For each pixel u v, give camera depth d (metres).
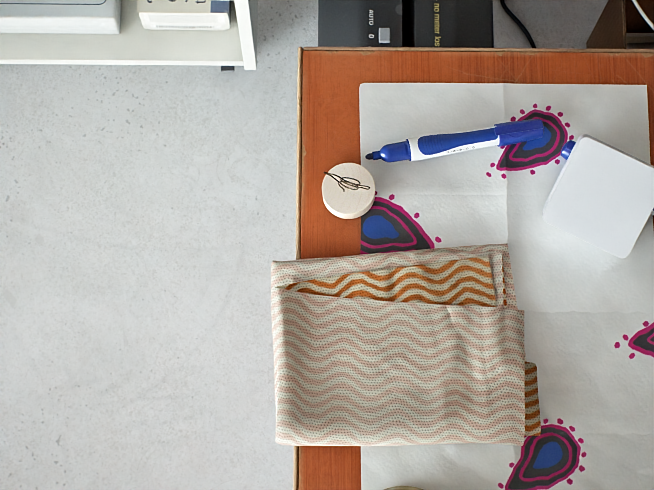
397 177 1.030
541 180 1.030
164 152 1.806
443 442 0.975
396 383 0.984
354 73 1.050
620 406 0.990
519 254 1.016
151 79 1.829
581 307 1.008
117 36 1.748
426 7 1.455
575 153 0.983
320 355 0.991
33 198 1.790
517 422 0.973
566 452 0.983
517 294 1.009
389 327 0.996
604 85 1.049
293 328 0.994
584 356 0.999
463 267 1.008
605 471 0.981
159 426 1.723
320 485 0.978
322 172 1.032
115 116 1.817
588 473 0.980
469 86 1.048
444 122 1.041
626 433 0.987
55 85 1.826
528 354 0.998
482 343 0.992
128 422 1.723
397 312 0.999
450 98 1.045
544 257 1.017
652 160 1.036
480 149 1.036
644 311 1.008
